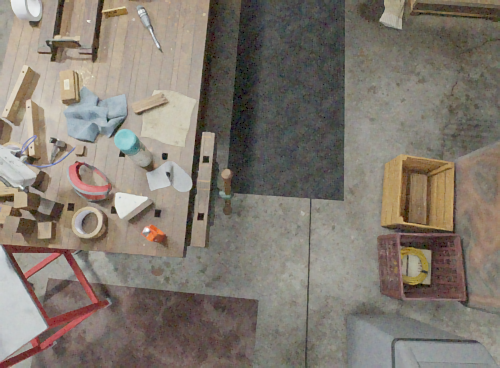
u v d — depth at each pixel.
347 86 2.227
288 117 2.176
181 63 1.279
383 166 2.119
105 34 1.301
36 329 1.236
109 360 1.869
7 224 1.062
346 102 2.204
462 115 2.196
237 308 1.934
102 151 1.205
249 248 2.006
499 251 1.530
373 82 2.235
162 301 1.936
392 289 1.956
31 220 1.126
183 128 1.225
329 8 2.345
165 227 1.153
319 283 1.970
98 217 1.107
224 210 1.399
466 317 1.941
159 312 1.924
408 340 1.326
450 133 2.169
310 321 1.927
